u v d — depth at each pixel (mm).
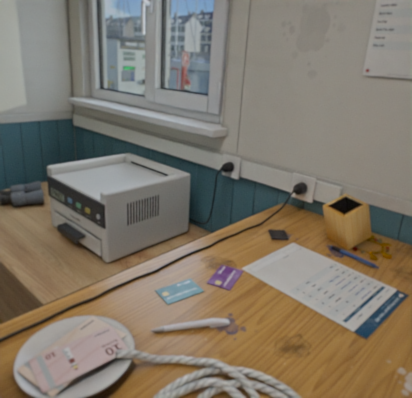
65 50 1995
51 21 1903
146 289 746
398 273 872
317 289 784
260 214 1161
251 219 1118
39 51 1898
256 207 1361
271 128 1253
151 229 1344
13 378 525
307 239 1013
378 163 1040
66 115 2090
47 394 485
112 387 521
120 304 696
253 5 1205
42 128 2010
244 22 1241
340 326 678
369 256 944
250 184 1357
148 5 1535
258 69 1241
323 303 738
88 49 1958
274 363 583
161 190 1330
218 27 1339
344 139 1091
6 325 624
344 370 579
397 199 1020
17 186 1722
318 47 1088
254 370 554
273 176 1259
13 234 1395
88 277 1160
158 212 1347
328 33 1060
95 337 580
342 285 805
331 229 1001
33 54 1880
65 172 1427
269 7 1168
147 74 1653
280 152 1248
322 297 757
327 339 643
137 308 688
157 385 529
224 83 1343
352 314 711
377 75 990
